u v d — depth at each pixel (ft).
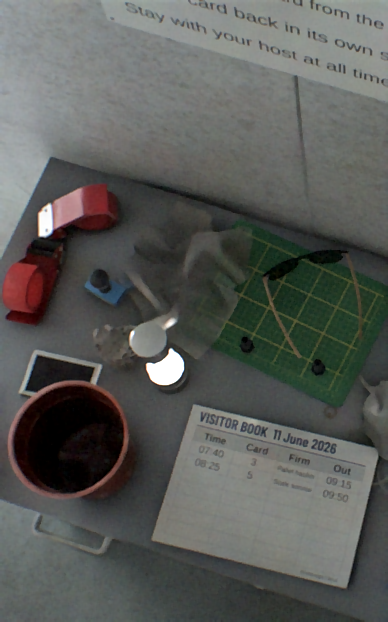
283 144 4.638
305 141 4.543
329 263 5.378
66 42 4.375
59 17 4.193
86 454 4.964
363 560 4.861
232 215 5.466
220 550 4.818
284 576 4.822
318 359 5.042
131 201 5.473
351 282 5.345
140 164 5.376
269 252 5.388
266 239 5.413
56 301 5.260
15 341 5.177
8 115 5.313
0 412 5.047
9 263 5.324
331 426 5.083
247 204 5.431
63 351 5.168
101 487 4.542
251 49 3.921
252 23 3.750
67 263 5.335
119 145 5.228
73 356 5.161
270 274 5.213
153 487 4.945
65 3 4.074
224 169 5.100
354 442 5.059
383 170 4.570
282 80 4.108
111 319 5.237
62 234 5.336
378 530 4.913
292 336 5.229
